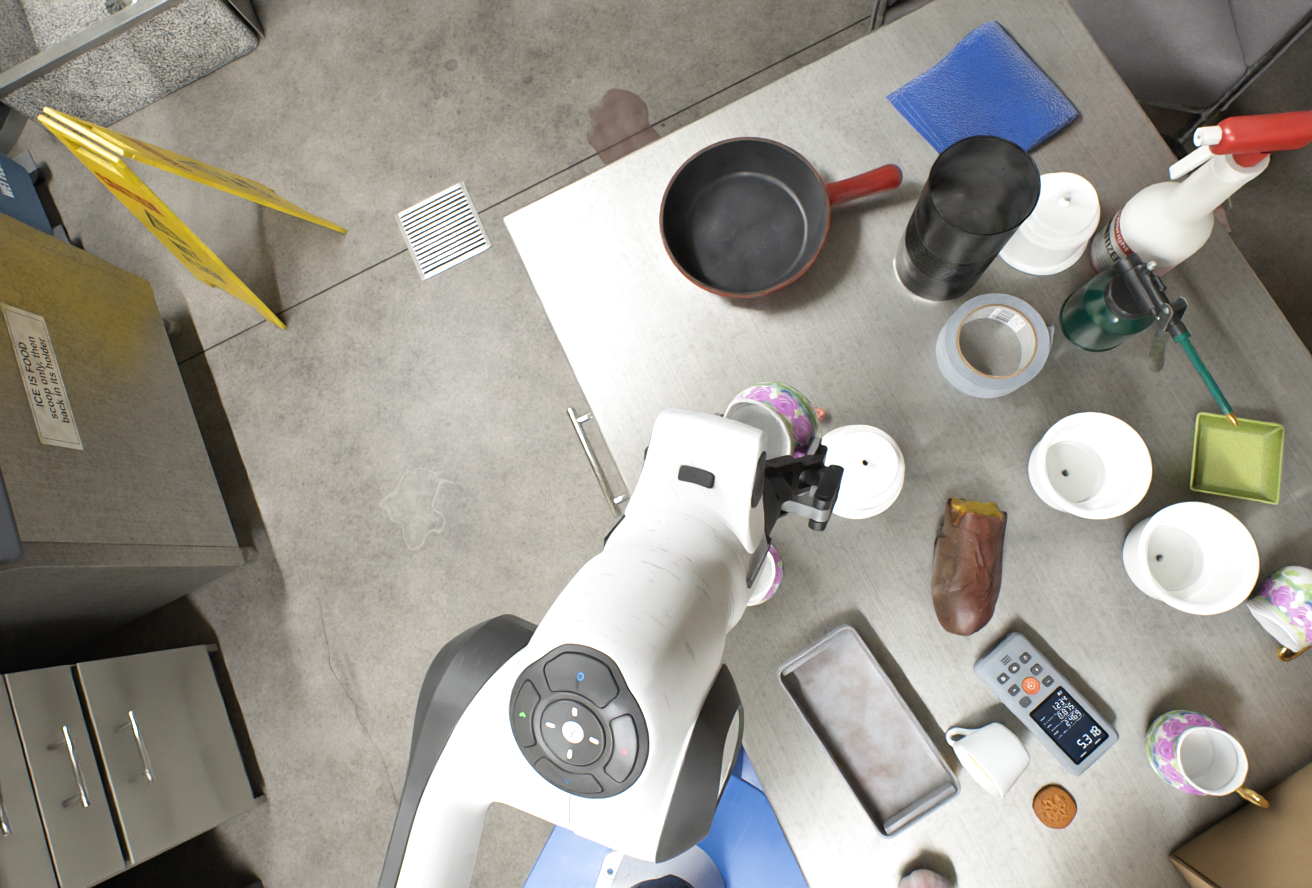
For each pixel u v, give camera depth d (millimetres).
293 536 1946
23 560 1254
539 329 1953
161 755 1597
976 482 895
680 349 966
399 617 1877
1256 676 825
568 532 1858
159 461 1673
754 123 1003
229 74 2200
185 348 2073
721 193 988
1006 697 830
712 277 971
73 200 2197
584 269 1000
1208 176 719
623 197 1010
